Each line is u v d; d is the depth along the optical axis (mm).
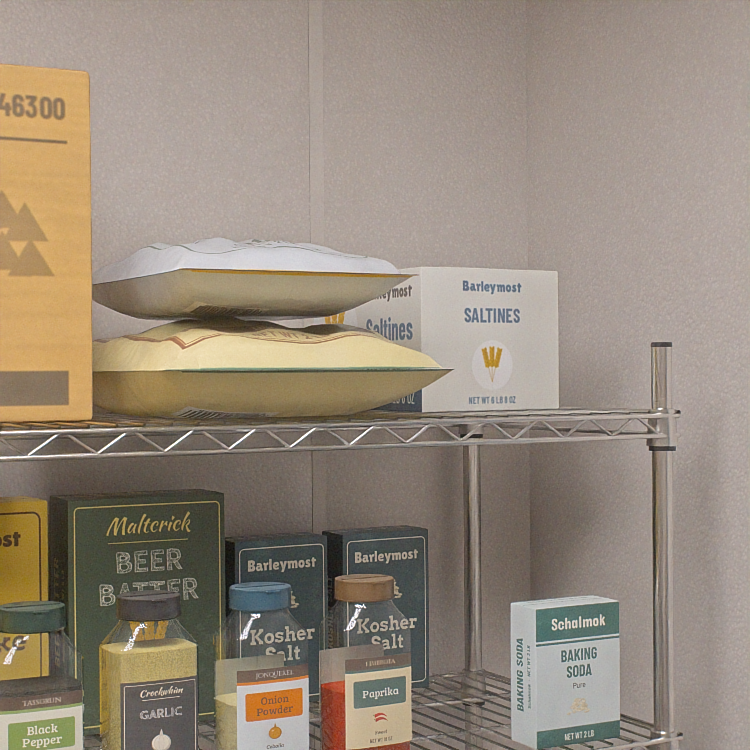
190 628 1856
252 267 1558
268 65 2062
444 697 2196
